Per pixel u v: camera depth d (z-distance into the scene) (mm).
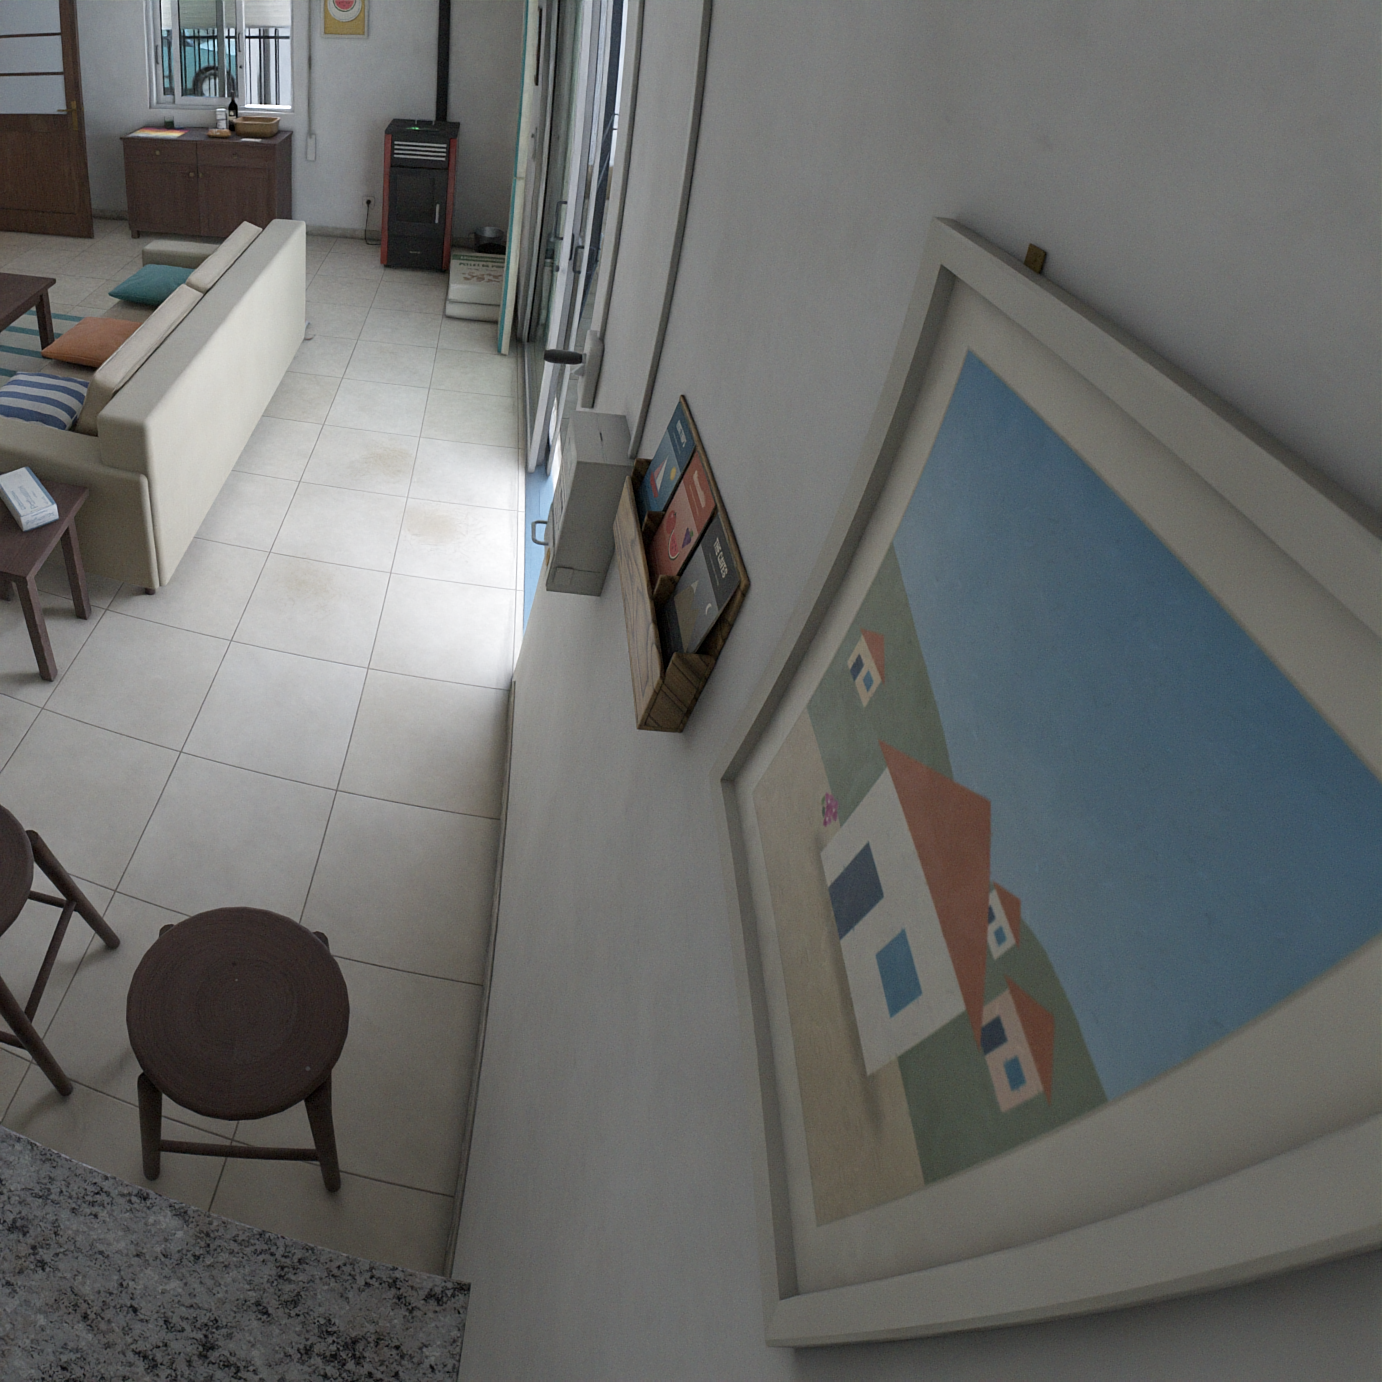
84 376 3123
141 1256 424
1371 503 96
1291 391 127
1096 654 185
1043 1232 97
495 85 5203
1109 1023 118
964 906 206
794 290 567
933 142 363
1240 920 94
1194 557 151
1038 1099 127
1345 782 81
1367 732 80
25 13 5540
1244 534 133
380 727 1975
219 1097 717
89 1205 468
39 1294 384
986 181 309
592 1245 383
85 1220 453
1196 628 143
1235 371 149
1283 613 114
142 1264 417
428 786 1777
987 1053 158
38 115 5789
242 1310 380
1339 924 69
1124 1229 74
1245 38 146
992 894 194
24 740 1931
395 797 1754
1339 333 112
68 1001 1249
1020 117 280
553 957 851
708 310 809
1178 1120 82
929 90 367
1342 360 111
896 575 343
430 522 2835
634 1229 339
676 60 1020
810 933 312
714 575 628
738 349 694
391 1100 1046
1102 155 222
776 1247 196
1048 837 178
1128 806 148
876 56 434
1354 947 64
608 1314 306
